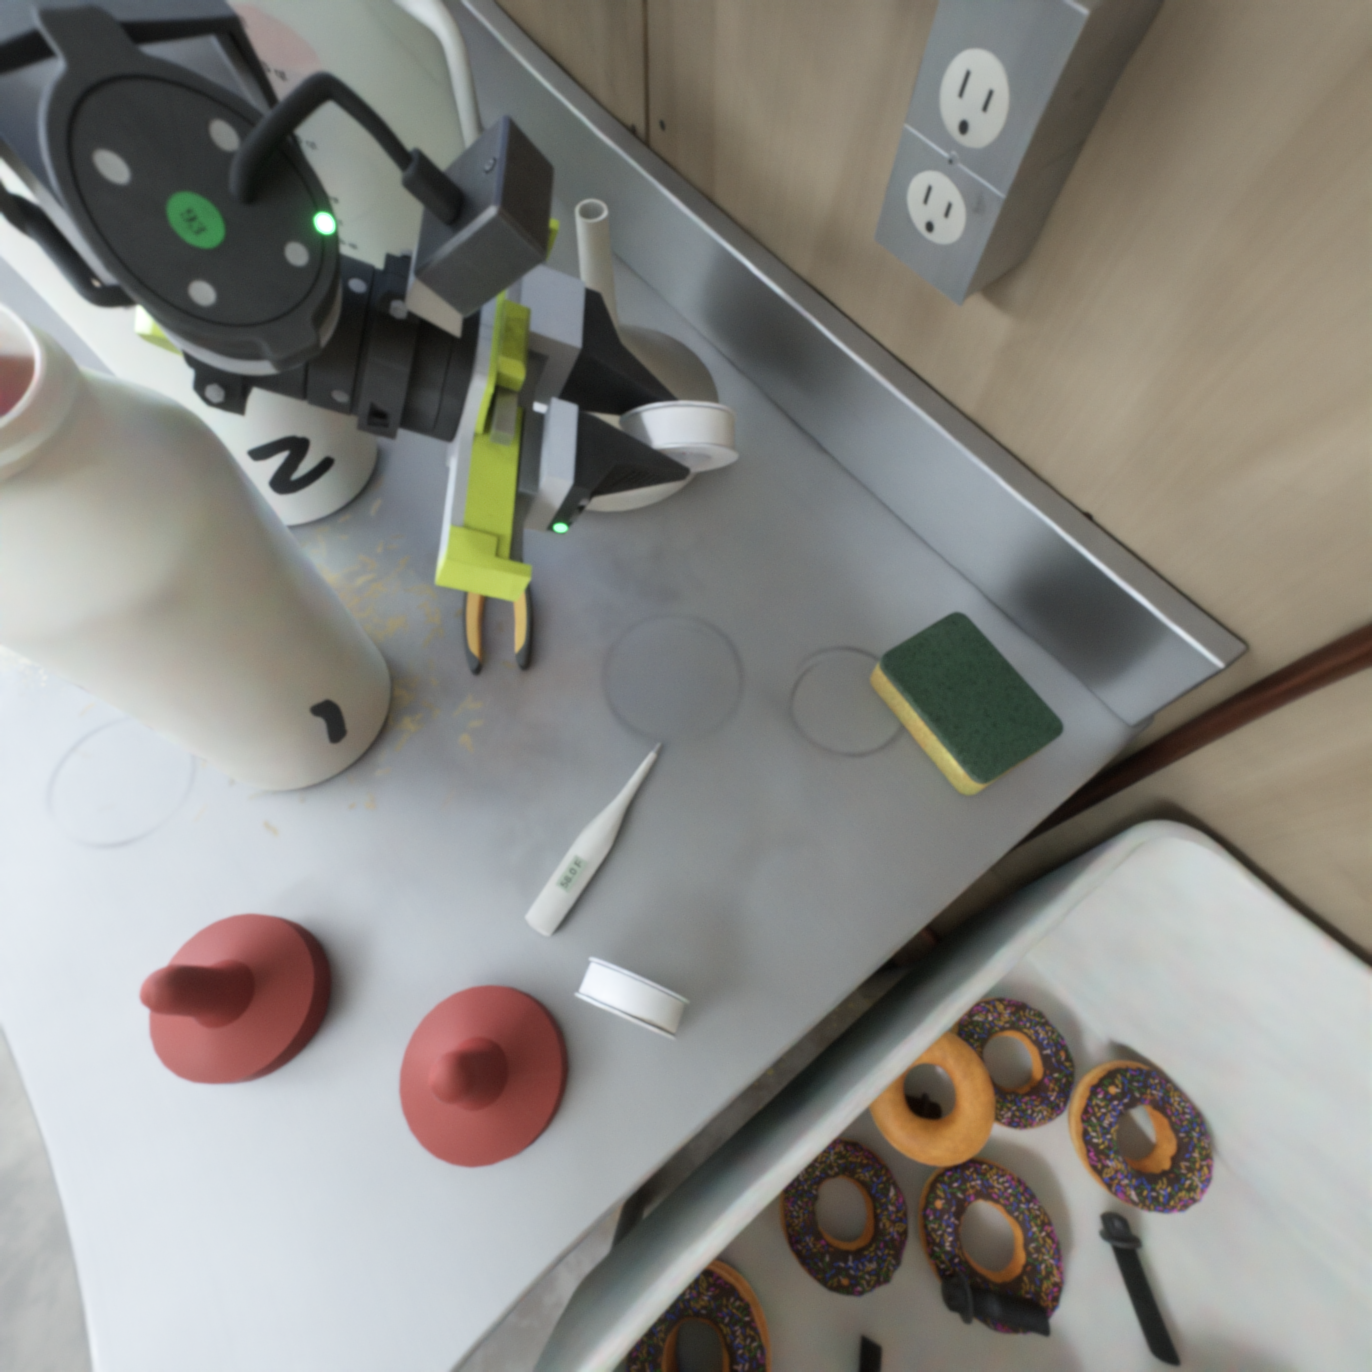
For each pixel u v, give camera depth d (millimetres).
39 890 471
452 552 298
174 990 364
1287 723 445
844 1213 702
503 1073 394
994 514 491
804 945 455
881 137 434
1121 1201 709
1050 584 487
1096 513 461
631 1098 426
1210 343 363
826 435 580
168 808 489
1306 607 399
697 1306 626
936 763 493
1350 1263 684
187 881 472
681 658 527
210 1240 406
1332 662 376
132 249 225
